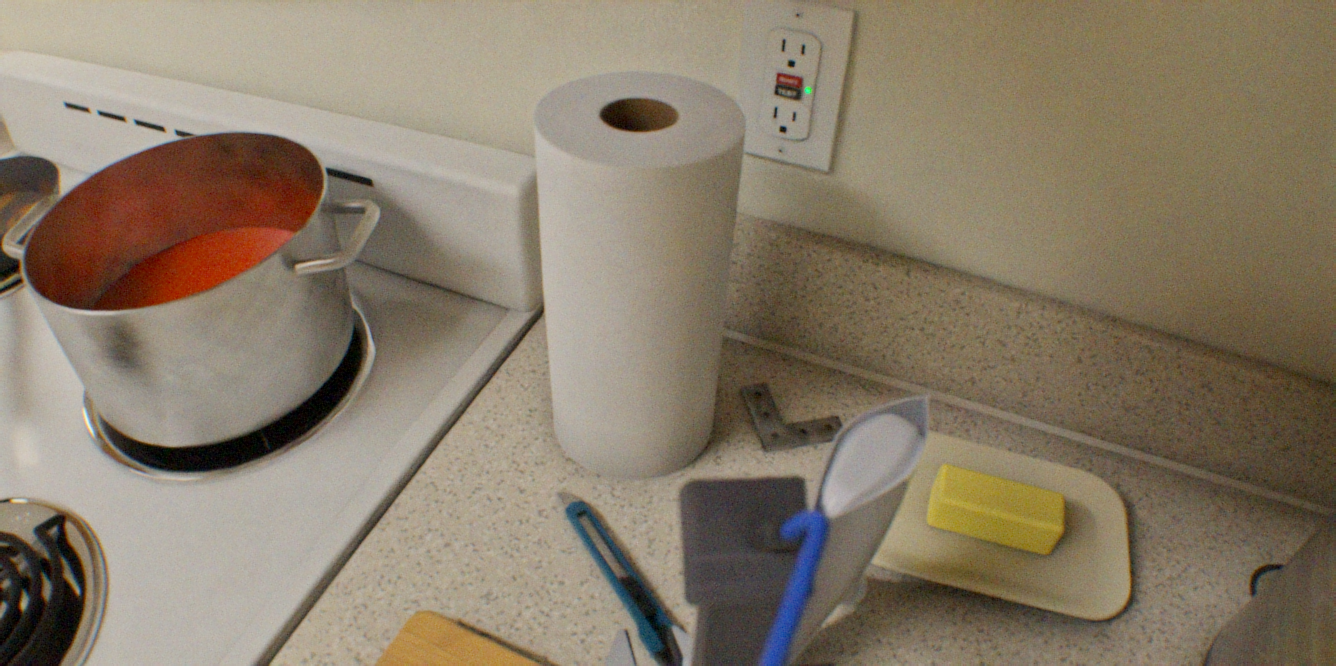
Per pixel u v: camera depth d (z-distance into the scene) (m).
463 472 0.534
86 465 0.515
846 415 0.587
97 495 0.496
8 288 0.649
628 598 0.460
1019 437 0.575
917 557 0.488
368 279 0.685
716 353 0.508
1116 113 0.451
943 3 0.456
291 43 0.669
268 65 0.695
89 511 0.486
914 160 0.524
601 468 0.534
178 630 0.430
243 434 0.521
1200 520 0.517
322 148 0.631
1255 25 0.387
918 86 0.493
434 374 0.604
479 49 0.601
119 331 0.436
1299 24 0.375
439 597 0.462
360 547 0.485
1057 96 0.461
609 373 0.475
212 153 0.599
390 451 0.540
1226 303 0.489
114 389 0.472
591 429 0.513
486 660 0.416
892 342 0.593
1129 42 0.424
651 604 0.455
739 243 0.593
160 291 0.579
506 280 0.638
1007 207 0.517
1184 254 0.483
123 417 0.493
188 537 0.480
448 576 0.473
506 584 0.472
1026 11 0.439
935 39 0.471
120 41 0.757
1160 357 0.510
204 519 0.491
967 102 0.487
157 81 0.721
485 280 0.648
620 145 0.402
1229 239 0.464
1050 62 0.451
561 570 0.482
